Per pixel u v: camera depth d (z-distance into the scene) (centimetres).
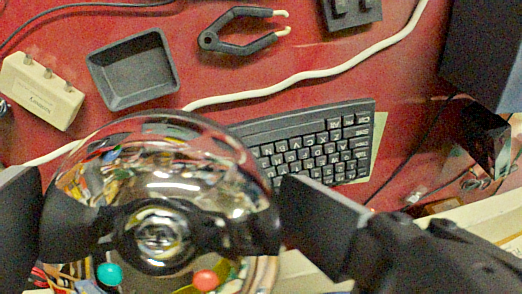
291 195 8.4
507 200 15.9
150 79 24.1
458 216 15.4
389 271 5.6
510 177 58.5
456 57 26.0
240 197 5.4
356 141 34.7
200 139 5.3
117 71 22.2
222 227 5.1
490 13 18.4
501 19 17.4
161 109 6.7
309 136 32.8
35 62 17.6
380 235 5.5
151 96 24.1
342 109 31.7
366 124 33.3
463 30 23.1
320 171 37.2
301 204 8.0
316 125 31.8
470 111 35.5
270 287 6.7
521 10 14.8
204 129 5.7
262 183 6.2
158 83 24.7
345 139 34.5
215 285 5.2
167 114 5.8
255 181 5.9
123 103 24.0
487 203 15.9
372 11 22.9
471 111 35.4
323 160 35.9
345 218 6.4
